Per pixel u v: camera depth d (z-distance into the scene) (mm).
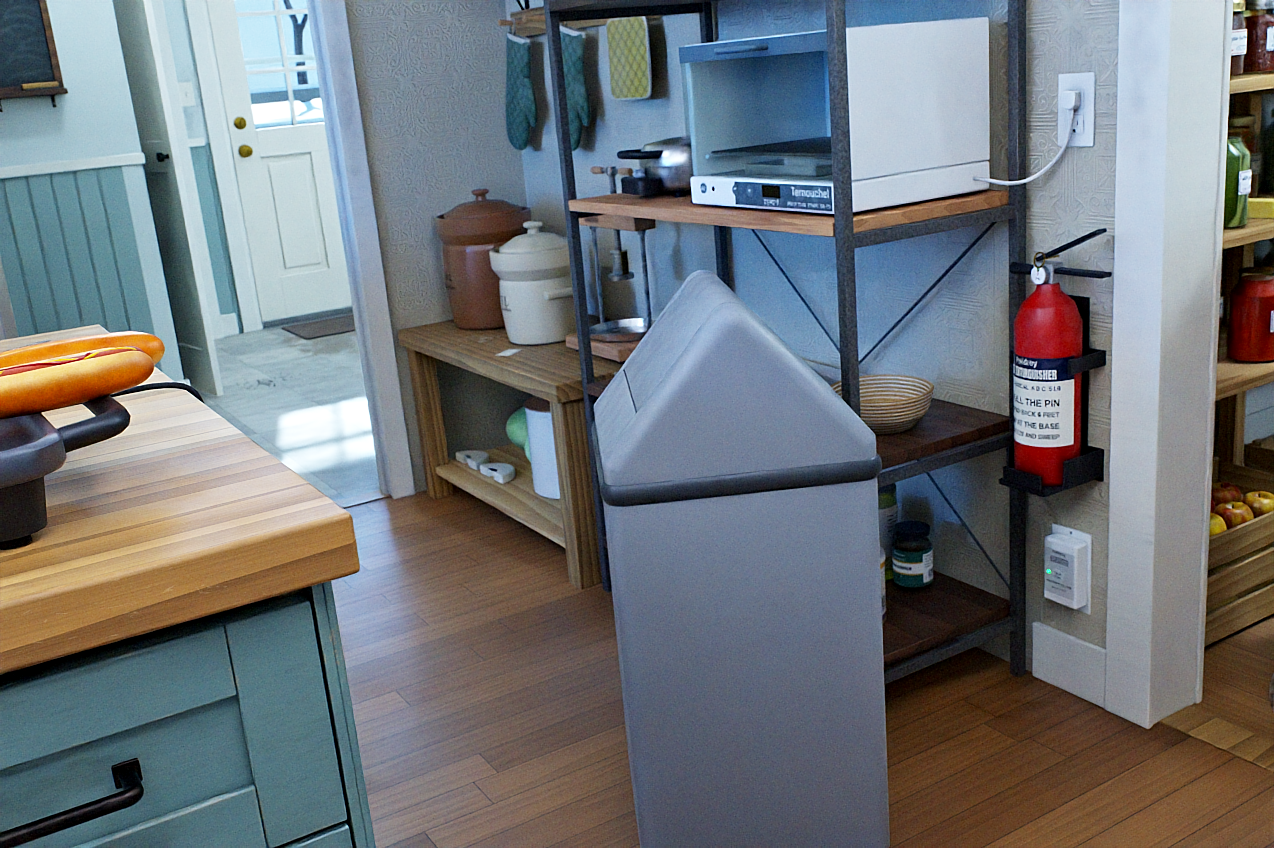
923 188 2028
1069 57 1978
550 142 3512
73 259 4707
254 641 787
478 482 3437
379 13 3378
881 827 1824
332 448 4252
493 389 3780
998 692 2287
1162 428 1987
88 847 758
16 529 769
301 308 6676
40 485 776
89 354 874
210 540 761
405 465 3661
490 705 2405
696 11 2704
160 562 734
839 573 1707
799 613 1719
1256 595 2419
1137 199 1914
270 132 6414
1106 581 2148
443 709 2406
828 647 1736
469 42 3527
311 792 828
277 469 895
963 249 2262
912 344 2431
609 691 2418
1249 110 2509
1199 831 1846
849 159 1878
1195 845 1815
